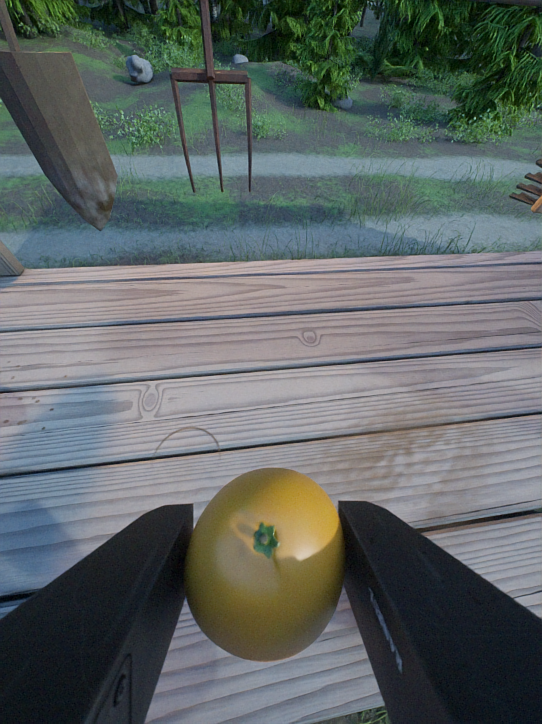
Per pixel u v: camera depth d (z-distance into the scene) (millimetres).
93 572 62
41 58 226
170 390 335
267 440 305
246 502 73
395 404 339
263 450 297
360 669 204
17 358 351
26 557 233
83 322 393
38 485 266
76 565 65
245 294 446
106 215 331
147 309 414
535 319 445
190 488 271
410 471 292
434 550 69
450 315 441
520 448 314
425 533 261
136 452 289
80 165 286
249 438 304
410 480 287
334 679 201
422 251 2020
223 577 62
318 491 83
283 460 292
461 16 5783
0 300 410
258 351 377
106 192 315
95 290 433
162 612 64
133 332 386
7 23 213
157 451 291
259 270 486
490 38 3658
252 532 67
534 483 291
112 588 58
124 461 293
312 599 64
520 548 256
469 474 293
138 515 256
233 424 313
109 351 365
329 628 217
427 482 286
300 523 69
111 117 3448
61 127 260
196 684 196
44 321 390
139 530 77
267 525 68
